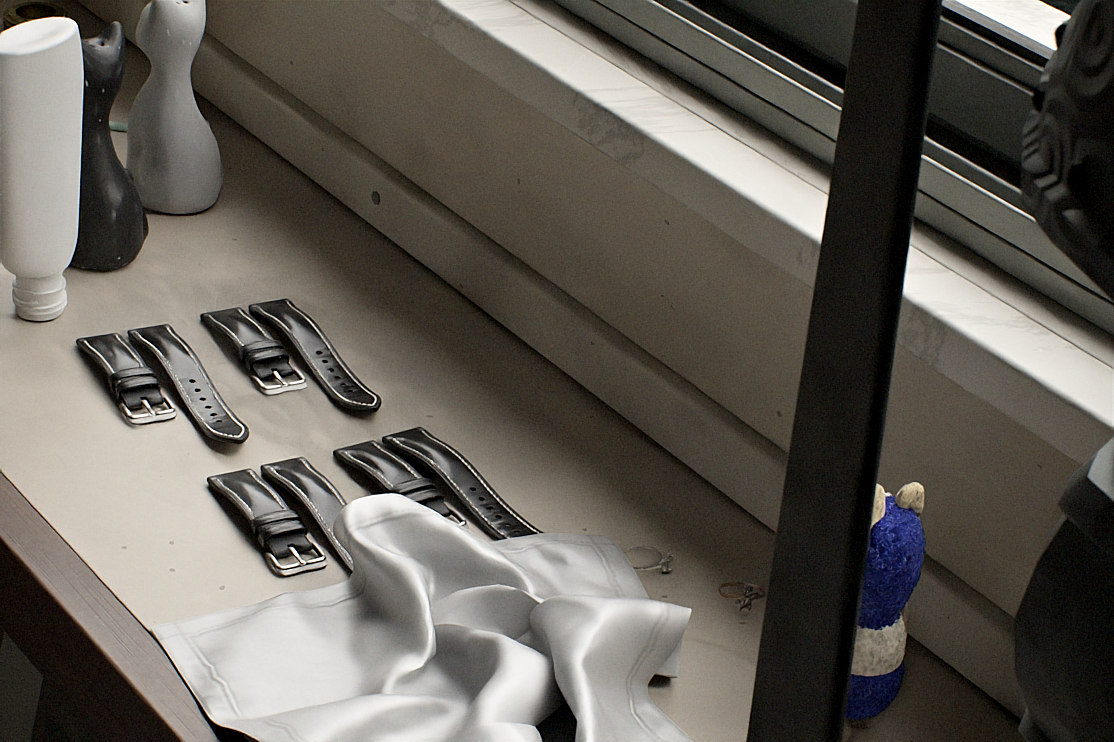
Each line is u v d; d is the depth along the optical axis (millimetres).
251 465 1108
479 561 1028
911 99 535
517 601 1007
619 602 973
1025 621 556
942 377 989
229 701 960
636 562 1066
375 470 1096
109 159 1231
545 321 1193
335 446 1127
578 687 939
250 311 1223
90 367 1169
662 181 1076
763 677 635
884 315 557
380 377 1181
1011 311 963
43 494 1077
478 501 1088
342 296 1245
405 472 1096
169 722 951
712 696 990
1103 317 953
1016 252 982
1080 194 440
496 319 1228
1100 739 546
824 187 1046
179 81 1282
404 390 1172
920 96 535
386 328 1221
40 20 1156
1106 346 946
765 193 1036
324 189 1344
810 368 591
